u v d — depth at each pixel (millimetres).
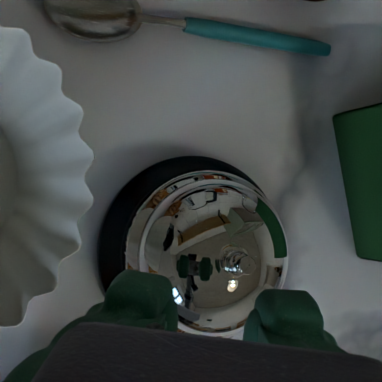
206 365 51
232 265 218
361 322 301
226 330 236
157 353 52
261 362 52
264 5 289
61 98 202
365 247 292
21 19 253
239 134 283
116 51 265
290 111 291
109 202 262
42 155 229
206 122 278
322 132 297
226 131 281
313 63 296
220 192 235
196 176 247
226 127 281
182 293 226
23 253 224
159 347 53
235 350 54
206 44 279
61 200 219
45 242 215
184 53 275
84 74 260
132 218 245
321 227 295
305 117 294
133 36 268
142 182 259
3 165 248
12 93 224
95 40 255
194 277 225
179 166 264
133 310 147
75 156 211
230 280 227
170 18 263
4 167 248
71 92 259
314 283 293
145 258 230
